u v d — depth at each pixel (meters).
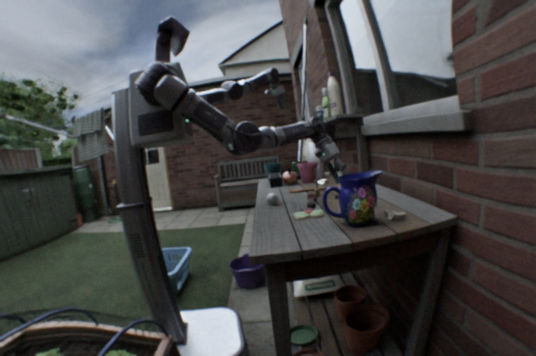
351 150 1.405
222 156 4.853
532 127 0.309
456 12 0.400
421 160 0.690
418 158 0.708
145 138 0.726
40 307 1.467
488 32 0.351
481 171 0.403
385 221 0.577
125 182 0.802
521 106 0.318
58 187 3.480
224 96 1.208
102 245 3.025
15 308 1.495
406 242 0.523
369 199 0.541
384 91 1.003
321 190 1.073
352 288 1.091
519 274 0.346
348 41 1.503
